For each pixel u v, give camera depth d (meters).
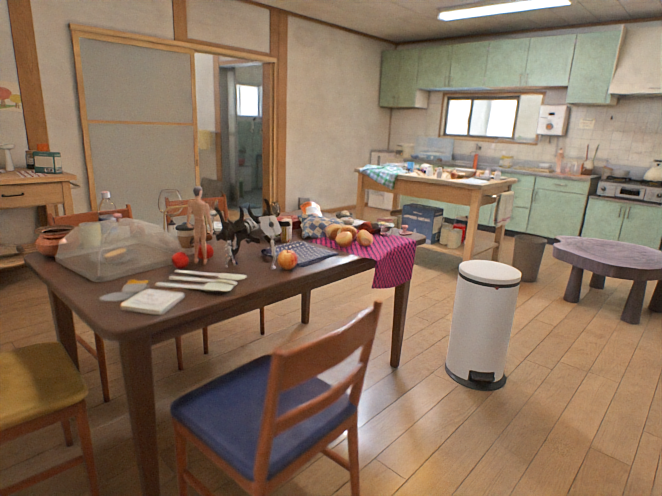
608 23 4.657
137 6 3.754
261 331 2.622
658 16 4.356
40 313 2.770
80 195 3.768
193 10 4.128
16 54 3.200
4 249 3.083
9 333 2.502
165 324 1.154
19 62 3.225
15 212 3.438
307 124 5.561
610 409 2.049
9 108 3.253
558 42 4.727
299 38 5.147
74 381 1.315
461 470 1.646
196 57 6.128
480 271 2.108
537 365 2.416
